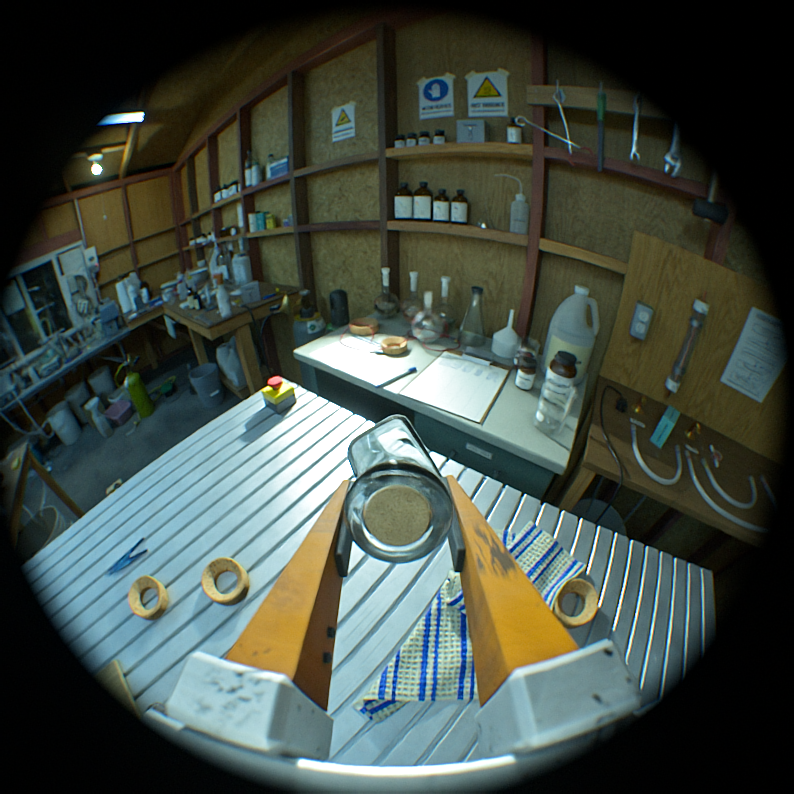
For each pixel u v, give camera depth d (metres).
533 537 0.462
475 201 0.891
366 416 1.437
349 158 0.975
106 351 2.274
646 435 0.595
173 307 1.603
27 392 1.144
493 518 0.513
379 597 0.402
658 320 0.615
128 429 1.920
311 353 0.974
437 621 0.357
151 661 0.243
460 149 0.729
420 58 0.590
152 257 2.353
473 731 0.211
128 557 0.382
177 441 1.830
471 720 0.226
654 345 0.658
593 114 0.447
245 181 1.451
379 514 0.064
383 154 0.889
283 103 1.011
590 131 0.491
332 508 0.076
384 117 0.779
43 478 0.695
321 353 0.971
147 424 1.980
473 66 0.534
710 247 0.415
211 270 1.886
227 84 1.074
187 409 2.142
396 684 0.274
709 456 0.496
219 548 0.452
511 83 0.519
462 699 0.255
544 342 1.018
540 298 0.945
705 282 0.449
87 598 0.286
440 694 0.262
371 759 0.184
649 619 0.279
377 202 1.126
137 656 0.240
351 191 1.164
